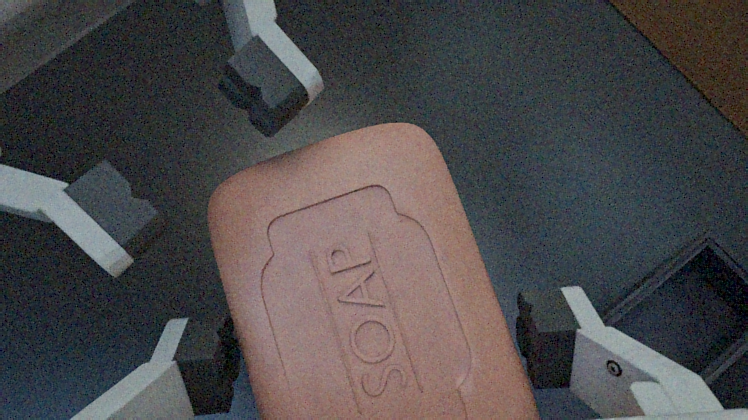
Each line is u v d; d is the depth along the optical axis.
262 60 0.121
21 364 0.383
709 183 0.424
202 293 0.400
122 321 0.393
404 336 0.125
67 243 0.418
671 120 0.446
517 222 0.415
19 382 0.379
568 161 0.434
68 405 0.372
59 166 0.444
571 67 0.469
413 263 0.129
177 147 0.448
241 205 0.134
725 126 0.443
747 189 0.421
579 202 0.420
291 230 0.132
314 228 0.131
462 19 0.492
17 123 0.461
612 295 0.392
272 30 0.123
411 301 0.127
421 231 0.131
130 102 0.466
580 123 0.447
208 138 0.451
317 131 0.451
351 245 0.130
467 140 0.444
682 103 0.452
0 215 0.428
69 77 0.478
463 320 0.126
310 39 0.487
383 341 0.125
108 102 0.467
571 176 0.429
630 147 0.437
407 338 0.125
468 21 0.491
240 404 0.369
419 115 0.454
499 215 0.418
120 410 0.112
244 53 0.120
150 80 0.475
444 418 0.122
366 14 0.497
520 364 0.130
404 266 0.129
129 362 0.382
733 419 0.089
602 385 0.120
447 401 0.122
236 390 0.373
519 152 0.438
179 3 0.508
